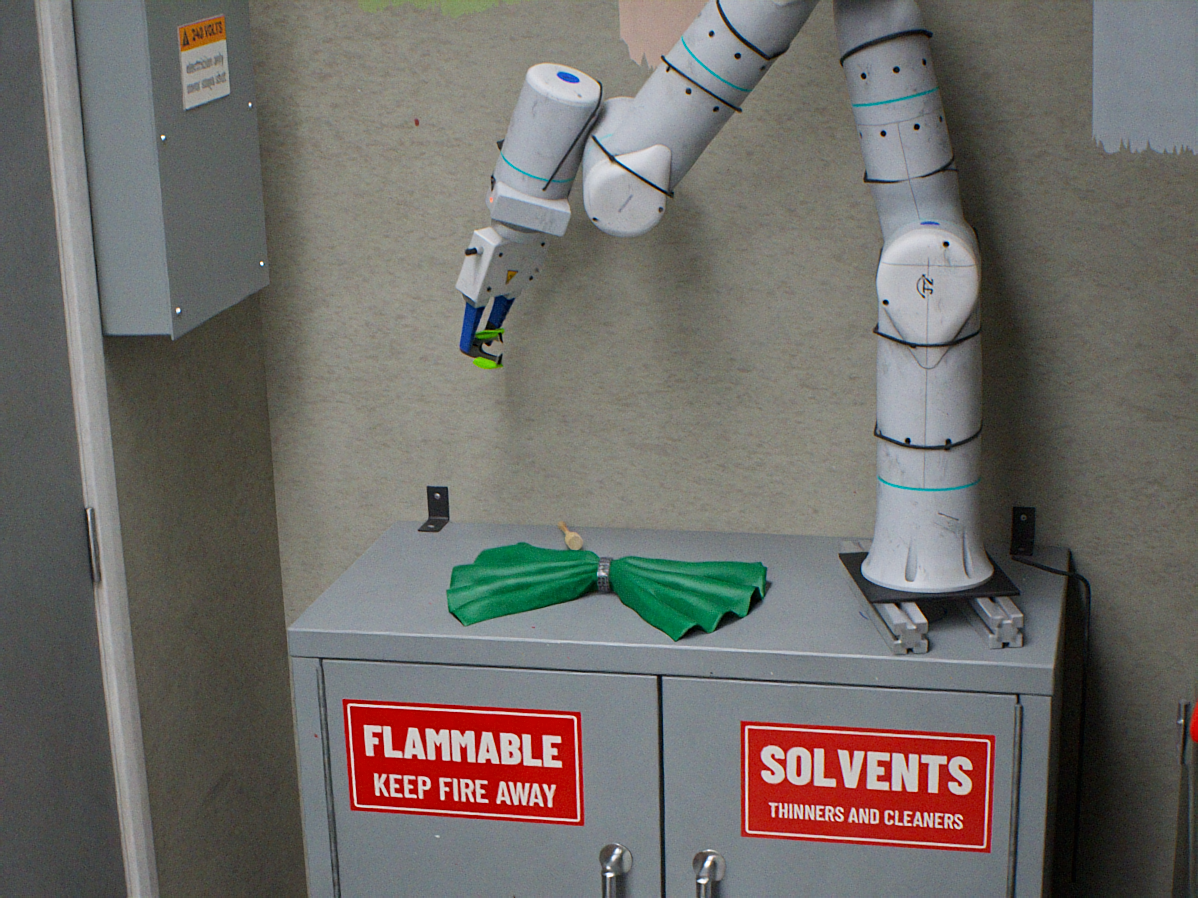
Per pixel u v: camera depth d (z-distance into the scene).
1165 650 3.068
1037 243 2.917
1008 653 2.695
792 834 2.832
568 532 3.183
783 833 2.835
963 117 2.884
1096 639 3.092
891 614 2.721
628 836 2.899
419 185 3.134
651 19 2.955
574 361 3.165
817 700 2.757
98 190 2.710
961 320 2.645
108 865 2.903
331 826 3.010
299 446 3.333
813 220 2.994
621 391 3.162
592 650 2.817
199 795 3.169
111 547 2.817
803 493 3.140
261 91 3.147
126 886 2.964
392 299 3.208
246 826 3.345
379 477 3.315
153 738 3.009
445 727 2.916
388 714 2.933
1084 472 3.012
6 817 2.629
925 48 2.642
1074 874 2.997
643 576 2.927
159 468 2.972
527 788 2.914
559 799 2.907
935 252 2.618
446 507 3.298
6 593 2.595
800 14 2.613
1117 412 2.968
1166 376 2.931
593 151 2.806
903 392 2.708
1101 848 3.201
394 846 3.002
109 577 2.821
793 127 2.955
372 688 2.926
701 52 2.659
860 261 2.996
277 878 3.480
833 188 2.970
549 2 2.985
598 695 2.839
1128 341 2.929
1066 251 2.910
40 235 2.610
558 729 2.871
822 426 3.096
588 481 3.225
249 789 3.348
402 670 2.904
